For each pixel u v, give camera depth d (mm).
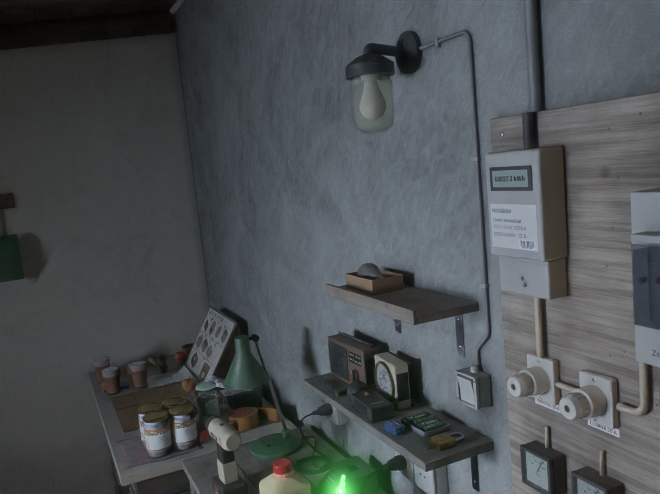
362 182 1669
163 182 3315
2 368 3069
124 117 3208
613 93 929
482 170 1222
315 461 1969
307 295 2138
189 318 3432
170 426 2187
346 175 1748
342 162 1758
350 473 1735
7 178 3011
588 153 964
